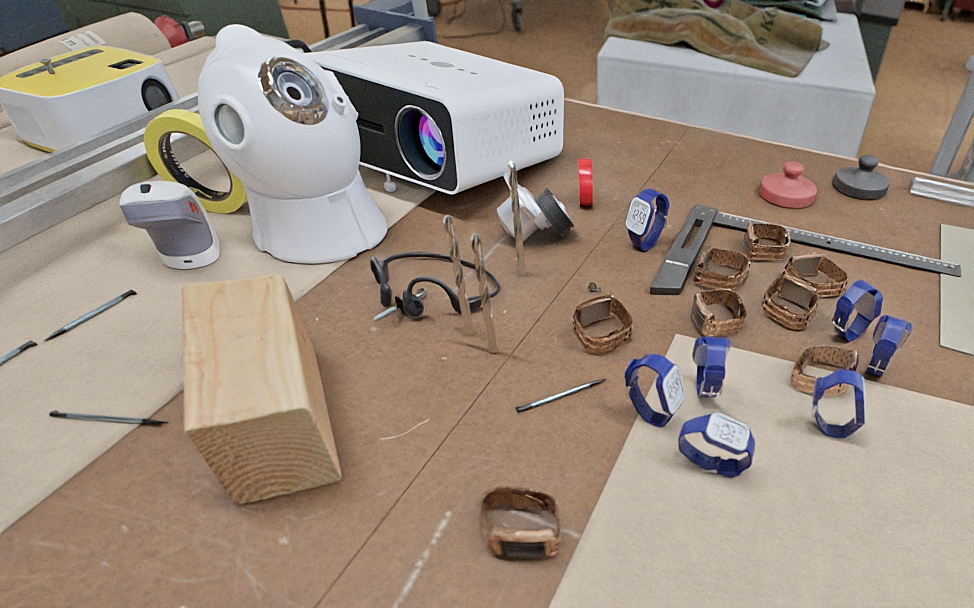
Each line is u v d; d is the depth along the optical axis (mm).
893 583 514
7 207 647
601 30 4418
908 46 4755
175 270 710
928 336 744
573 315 676
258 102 614
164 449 545
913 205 965
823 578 512
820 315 754
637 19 1959
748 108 1906
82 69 842
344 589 473
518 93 816
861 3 3702
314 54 784
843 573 516
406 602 470
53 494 507
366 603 467
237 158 645
